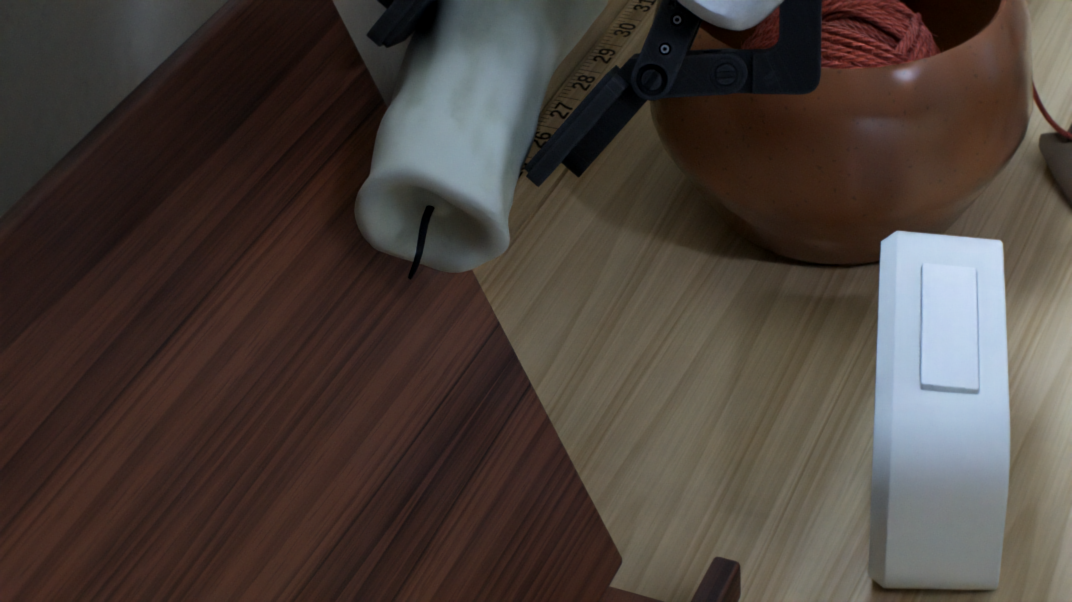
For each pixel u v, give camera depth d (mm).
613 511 775
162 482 555
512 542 680
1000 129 829
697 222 911
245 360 586
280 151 606
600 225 914
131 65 733
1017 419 797
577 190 936
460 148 593
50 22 684
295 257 607
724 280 877
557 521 702
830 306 859
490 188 593
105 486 538
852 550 750
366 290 632
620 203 926
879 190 817
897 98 798
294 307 605
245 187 593
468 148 594
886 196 818
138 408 550
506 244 606
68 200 537
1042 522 753
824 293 866
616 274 886
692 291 873
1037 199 906
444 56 610
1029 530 751
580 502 714
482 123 601
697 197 925
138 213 557
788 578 741
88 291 540
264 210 598
